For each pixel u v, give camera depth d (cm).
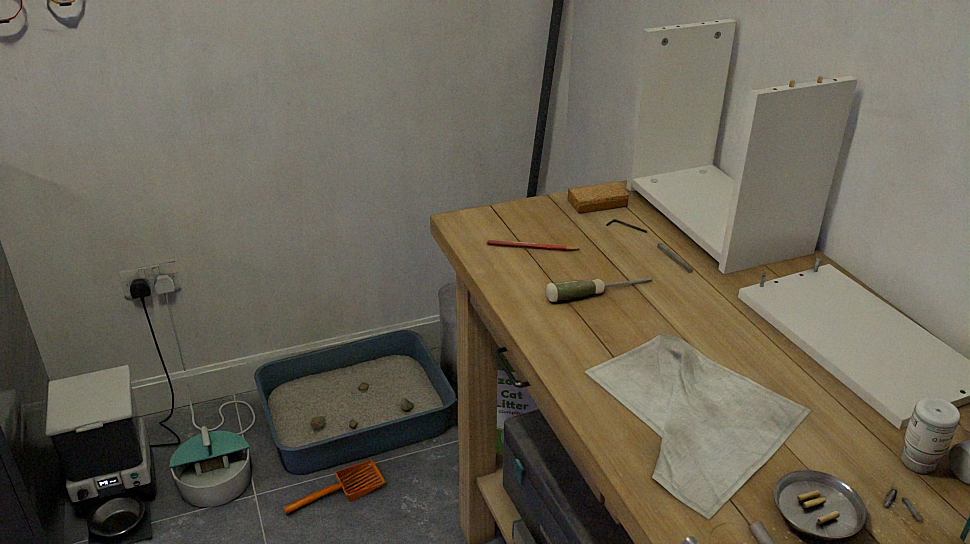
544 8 235.2
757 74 170.2
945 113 130.6
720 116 180.1
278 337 259.0
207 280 240.5
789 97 139.1
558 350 136.1
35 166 207.8
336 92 225.9
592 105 239.1
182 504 225.5
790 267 157.0
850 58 146.5
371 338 266.2
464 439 197.5
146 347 244.4
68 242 220.4
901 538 105.3
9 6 188.4
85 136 208.4
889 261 147.1
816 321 140.0
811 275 151.5
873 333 137.3
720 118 184.5
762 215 150.8
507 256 159.6
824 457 116.8
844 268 157.7
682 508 109.1
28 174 208.2
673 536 105.4
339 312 262.4
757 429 121.1
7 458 183.6
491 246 162.6
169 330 244.2
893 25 136.6
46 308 227.4
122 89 206.0
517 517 192.1
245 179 229.1
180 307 241.7
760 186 147.0
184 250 233.3
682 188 176.5
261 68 215.5
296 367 259.5
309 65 219.6
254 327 254.1
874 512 108.7
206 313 245.8
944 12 127.4
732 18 174.1
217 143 221.3
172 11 201.1
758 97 136.7
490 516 211.2
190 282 238.9
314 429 242.6
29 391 211.3
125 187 218.5
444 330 249.9
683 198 172.9
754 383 129.4
